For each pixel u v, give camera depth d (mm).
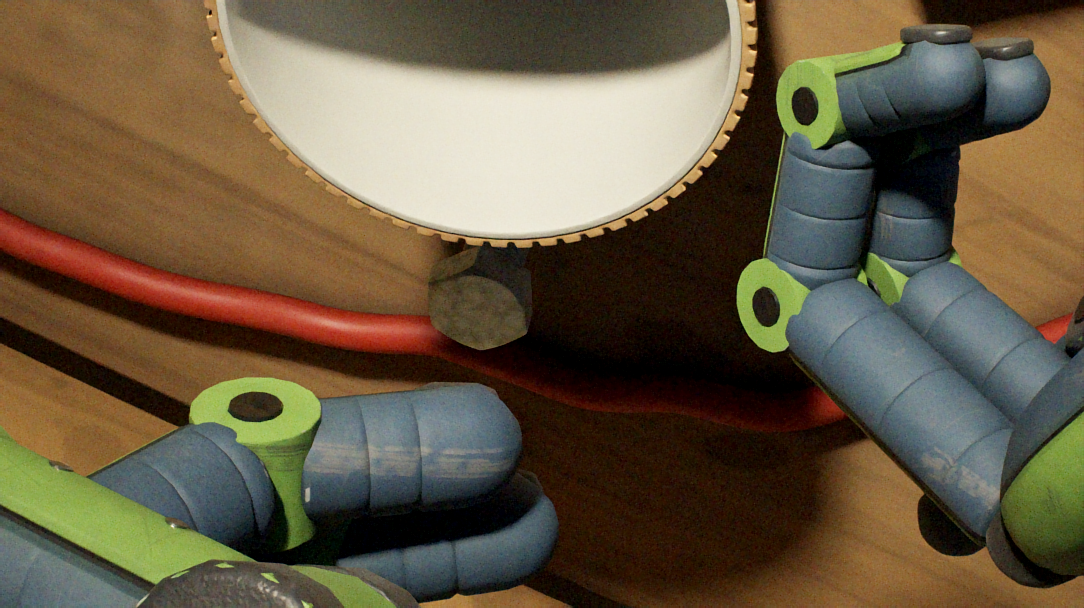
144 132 561
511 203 423
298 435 223
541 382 580
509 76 450
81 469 604
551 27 461
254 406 227
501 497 243
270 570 156
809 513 609
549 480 619
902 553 613
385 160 426
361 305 587
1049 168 518
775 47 510
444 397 232
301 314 582
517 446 233
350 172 419
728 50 389
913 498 598
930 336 350
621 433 602
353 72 433
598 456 609
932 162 345
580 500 622
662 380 577
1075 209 524
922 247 353
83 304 606
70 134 566
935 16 496
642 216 410
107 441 615
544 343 585
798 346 348
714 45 409
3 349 620
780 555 622
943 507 329
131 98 554
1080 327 340
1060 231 529
